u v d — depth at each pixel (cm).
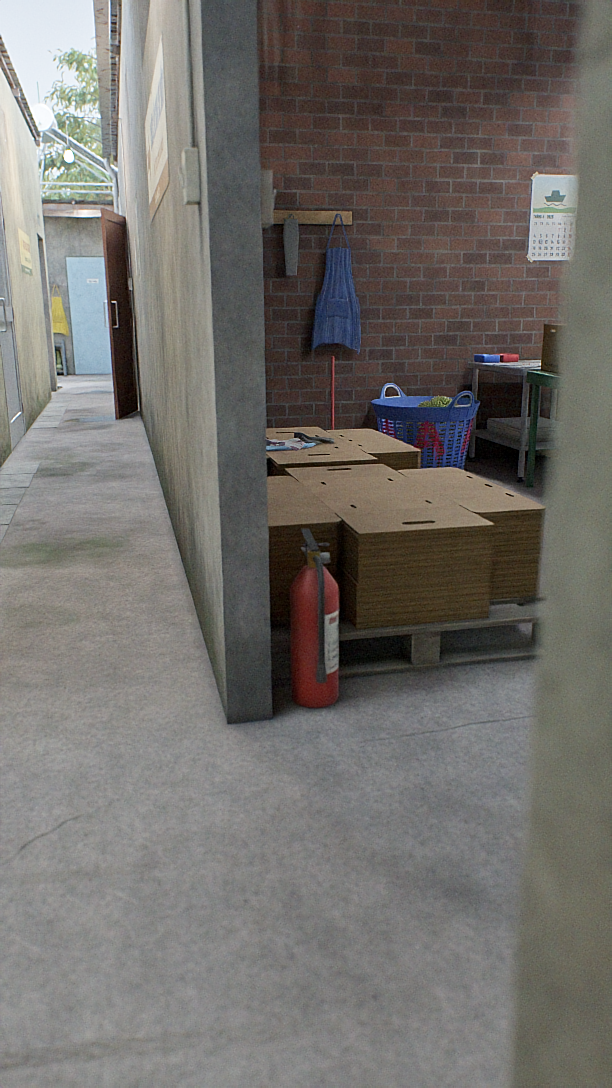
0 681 248.8
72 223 1458.1
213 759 204.1
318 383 574.5
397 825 177.1
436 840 172.0
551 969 48.5
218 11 176.9
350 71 526.7
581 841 44.2
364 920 149.5
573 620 43.4
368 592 246.0
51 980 136.8
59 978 137.2
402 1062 121.2
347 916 150.6
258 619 215.3
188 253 238.9
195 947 143.6
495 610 263.1
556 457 44.0
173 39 239.2
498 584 272.3
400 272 566.6
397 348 580.0
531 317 595.1
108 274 821.3
